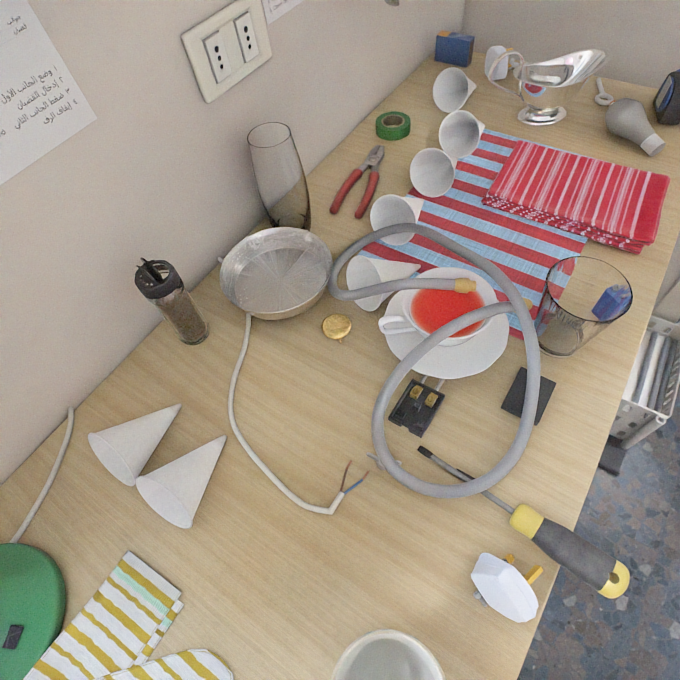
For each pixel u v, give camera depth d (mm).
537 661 1028
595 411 472
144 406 529
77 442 512
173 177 515
